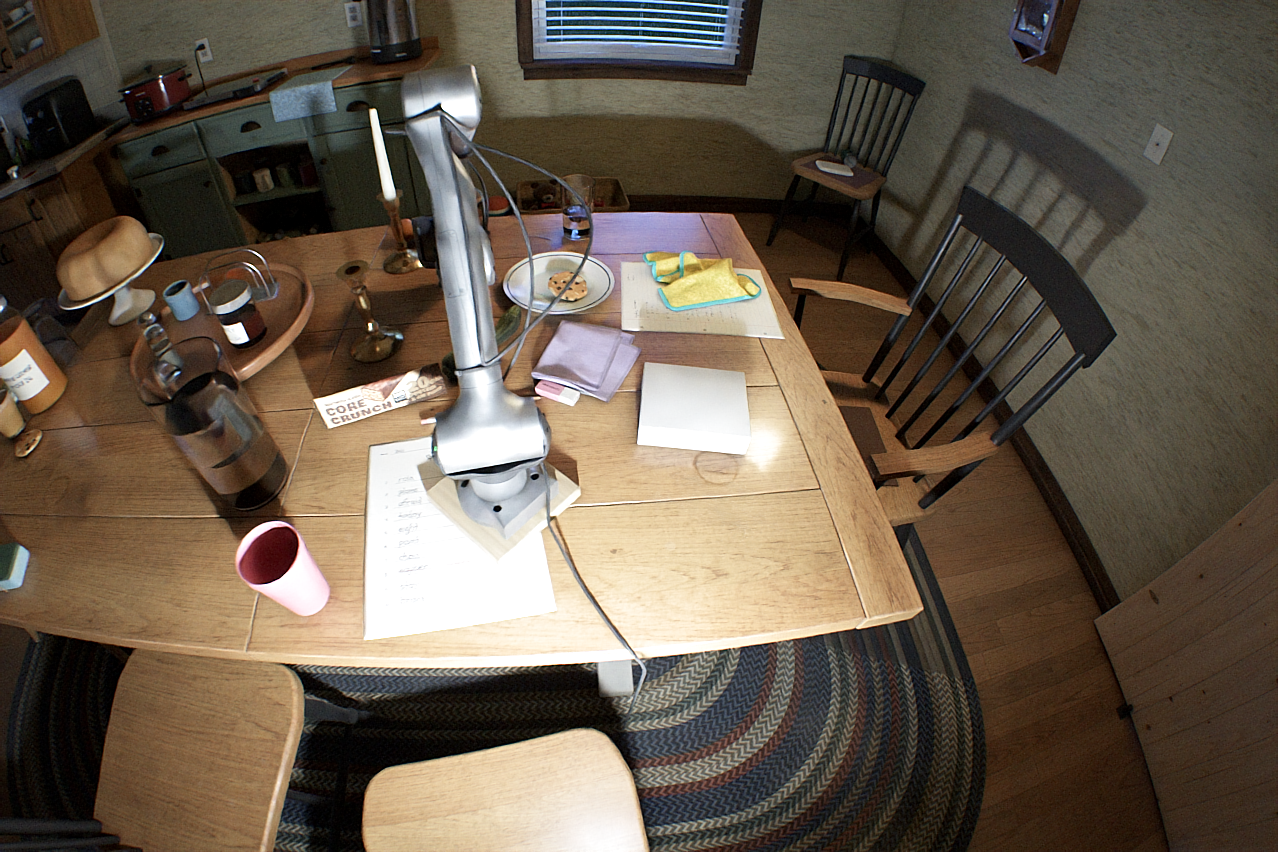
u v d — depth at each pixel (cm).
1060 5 106.5
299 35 183.5
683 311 90.5
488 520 59.4
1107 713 104.7
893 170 231.3
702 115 236.8
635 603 56.6
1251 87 54.8
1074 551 140.0
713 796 102.8
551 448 70.3
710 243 106.6
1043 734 104.5
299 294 87.7
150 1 149.1
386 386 70.2
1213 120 69.9
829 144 249.2
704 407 70.5
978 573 138.4
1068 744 101.3
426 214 220.3
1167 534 103.4
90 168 170.1
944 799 97.3
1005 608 130.2
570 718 114.6
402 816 63.3
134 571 54.7
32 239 168.8
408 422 72.8
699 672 122.3
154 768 61.4
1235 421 80.6
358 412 71.0
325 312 89.7
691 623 55.1
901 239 234.8
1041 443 158.0
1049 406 153.3
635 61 214.8
